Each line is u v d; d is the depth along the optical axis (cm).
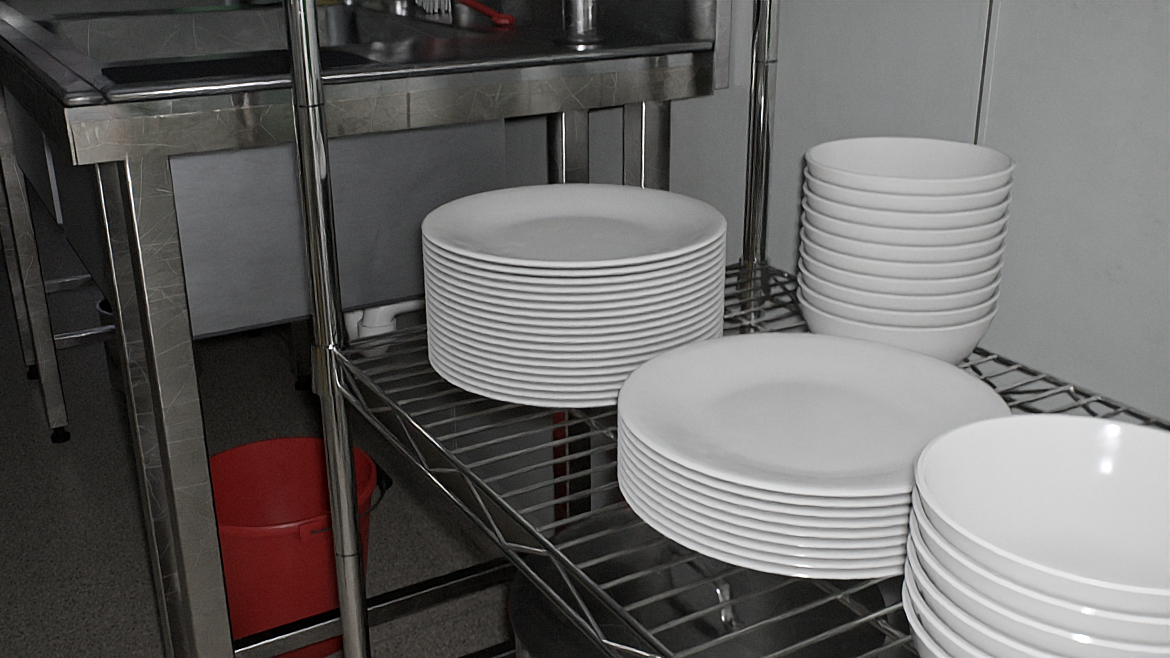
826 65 109.7
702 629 92.9
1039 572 42.3
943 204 79.3
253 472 182.2
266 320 133.3
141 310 103.1
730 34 120.7
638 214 93.2
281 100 98.8
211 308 129.6
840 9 106.7
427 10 162.5
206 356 285.4
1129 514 52.7
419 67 104.4
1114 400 85.5
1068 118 88.1
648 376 73.0
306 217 92.9
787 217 118.7
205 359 283.5
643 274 78.4
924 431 68.2
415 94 104.8
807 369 76.4
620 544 105.4
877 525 59.0
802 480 60.4
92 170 113.5
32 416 253.0
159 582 128.2
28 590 189.0
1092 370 90.4
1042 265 92.7
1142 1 81.3
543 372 79.9
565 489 154.1
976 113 95.4
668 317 80.9
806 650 90.5
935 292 81.6
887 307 82.4
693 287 81.5
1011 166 82.1
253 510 183.2
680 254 79.6
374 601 145.5
